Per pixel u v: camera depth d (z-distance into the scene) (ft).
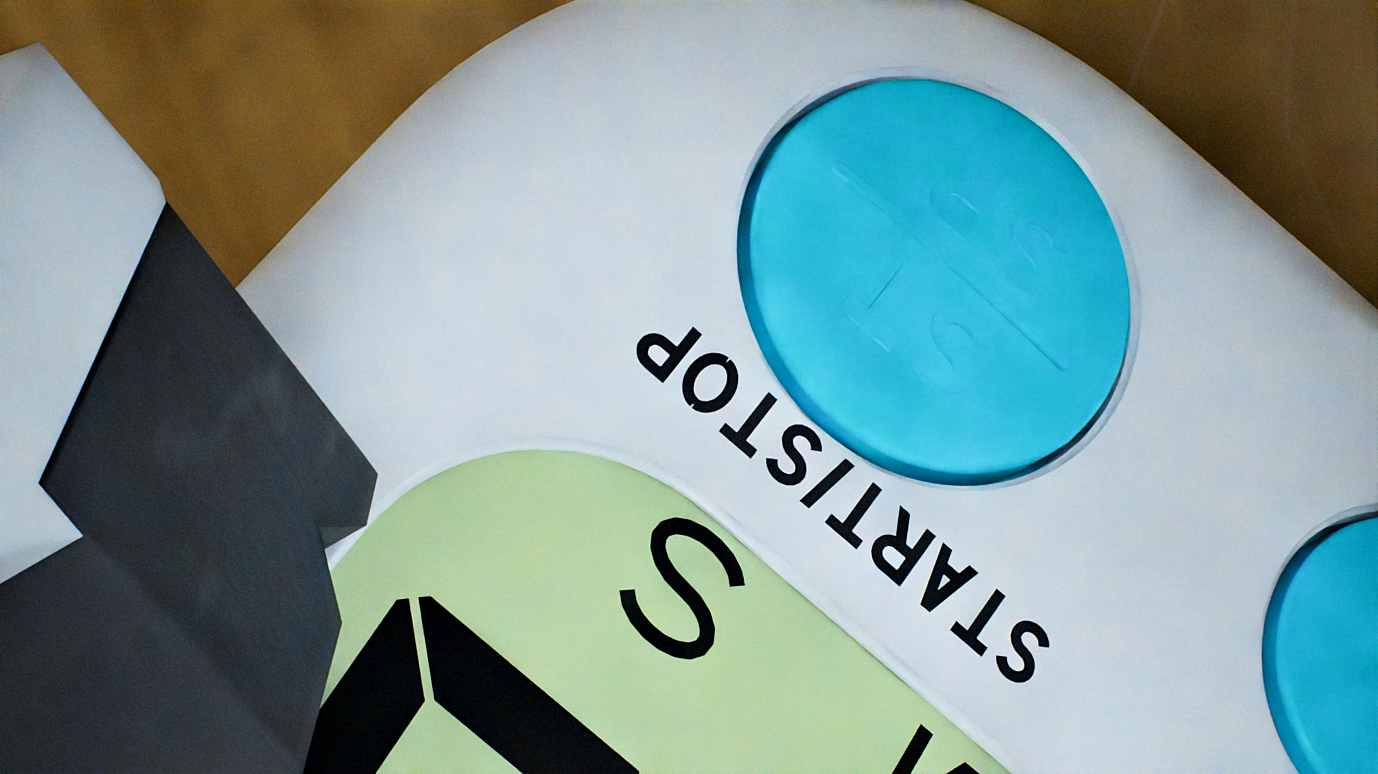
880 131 0.306
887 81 0.309
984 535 0.299
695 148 0.299
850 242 0.300
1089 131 0.319
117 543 0.198
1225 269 0.320
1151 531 0.307
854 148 0.304
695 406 0.291
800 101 0.306
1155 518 0.307
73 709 0.203
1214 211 0.322
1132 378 0.311
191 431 0.216
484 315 0.285
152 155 0.398
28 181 0.211
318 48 0.383
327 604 0.223
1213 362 0.316
